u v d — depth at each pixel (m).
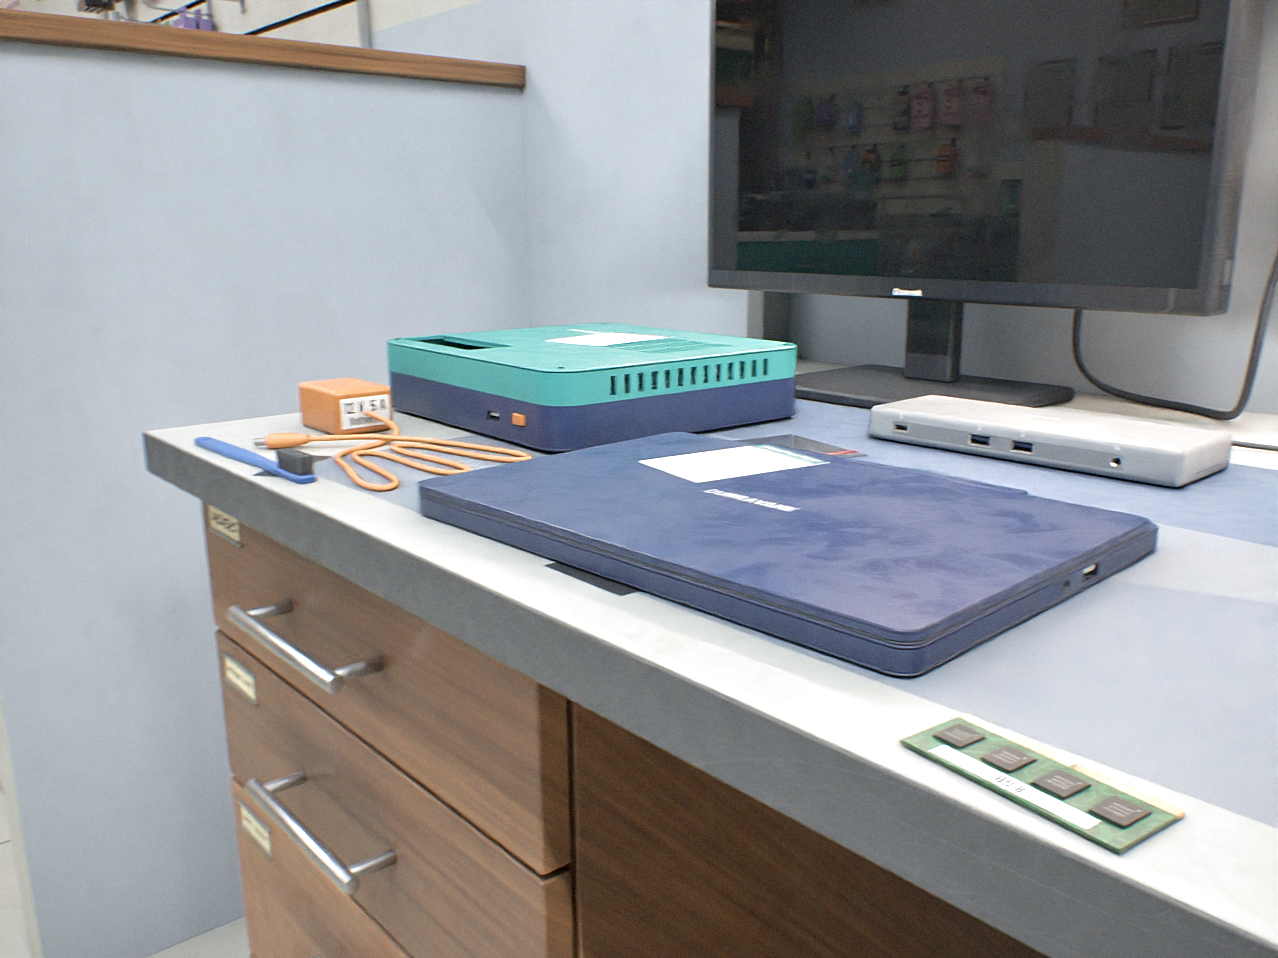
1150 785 0.292
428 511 0.558
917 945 0.763
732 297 1.283
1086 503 0.583
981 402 0.766
